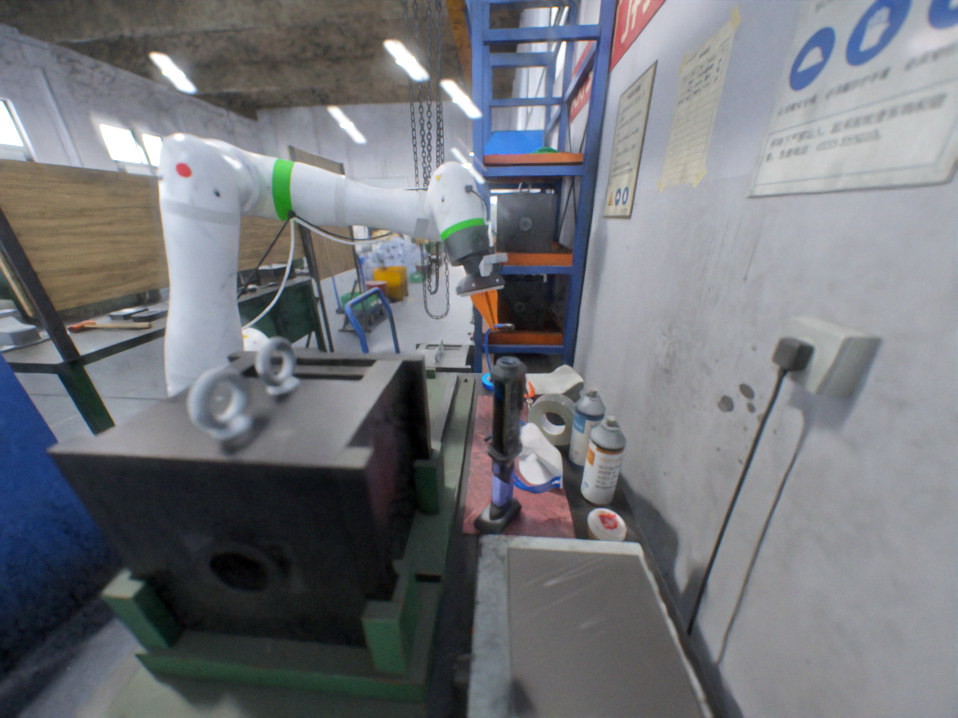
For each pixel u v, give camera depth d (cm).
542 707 33.0
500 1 192.4
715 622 65.5
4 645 94.9
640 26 106.5
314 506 30.2
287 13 723.0
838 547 42.5
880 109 38.3
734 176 63.2
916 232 35.1
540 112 443.9
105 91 952.2
